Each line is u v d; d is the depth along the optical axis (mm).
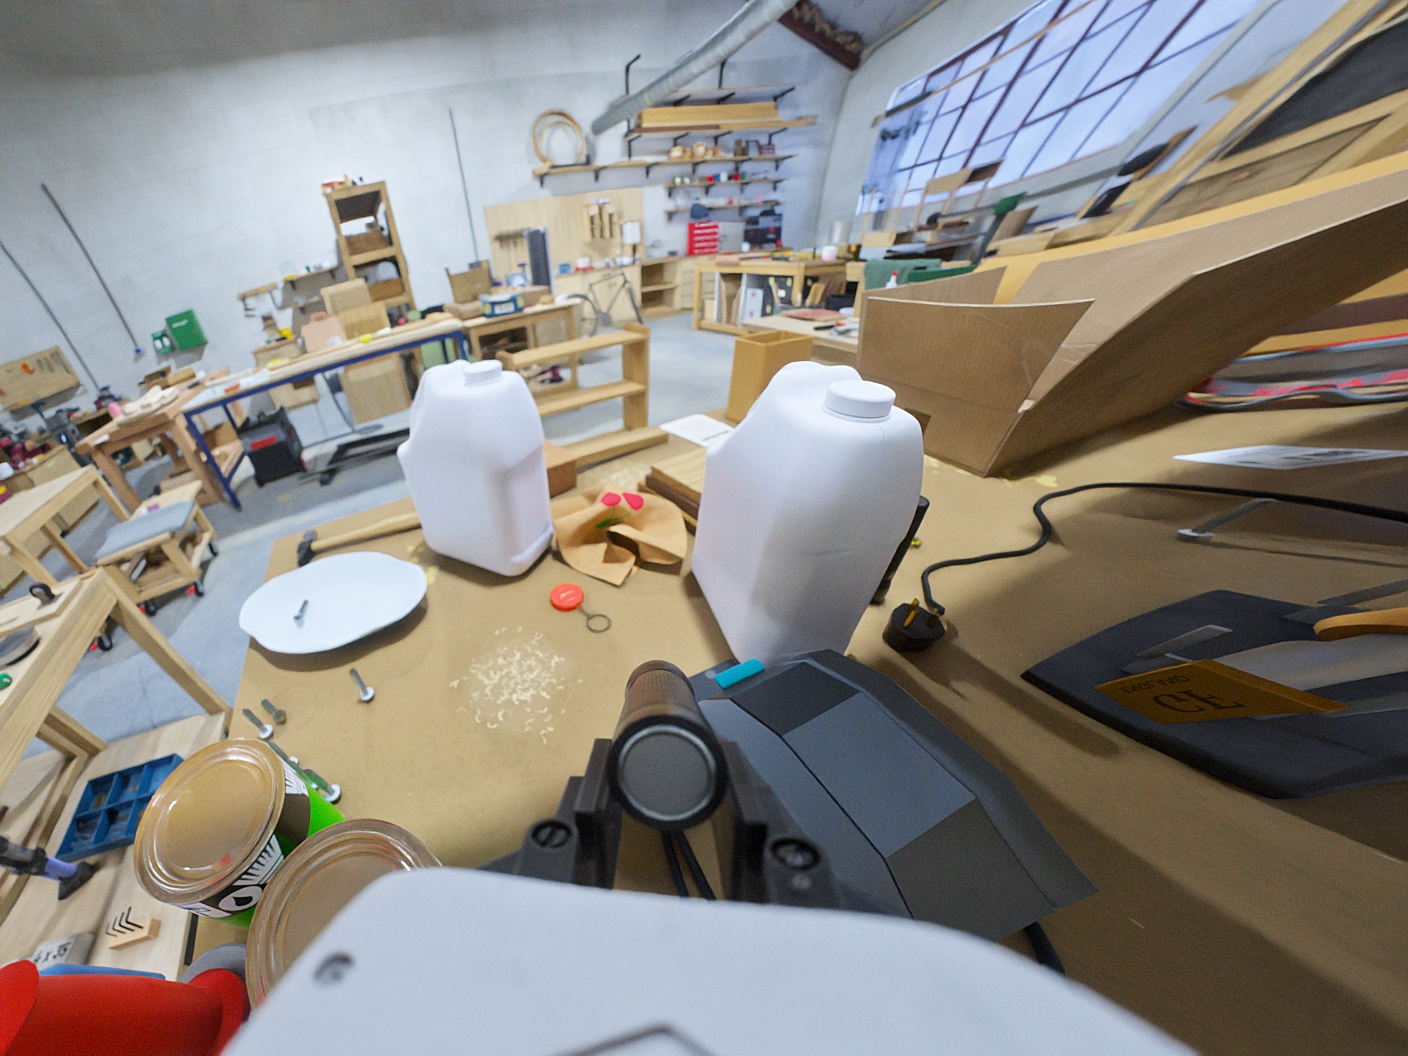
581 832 93
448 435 462
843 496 253
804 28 4756
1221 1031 190
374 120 4315
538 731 391
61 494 1985
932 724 219
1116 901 217
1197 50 3678
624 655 441
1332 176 606
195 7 3459
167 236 4365
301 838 254
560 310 3060
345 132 4309
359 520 783
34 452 3633
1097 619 349
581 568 559
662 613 476
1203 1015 193
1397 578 349
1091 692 291
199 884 207
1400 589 295
